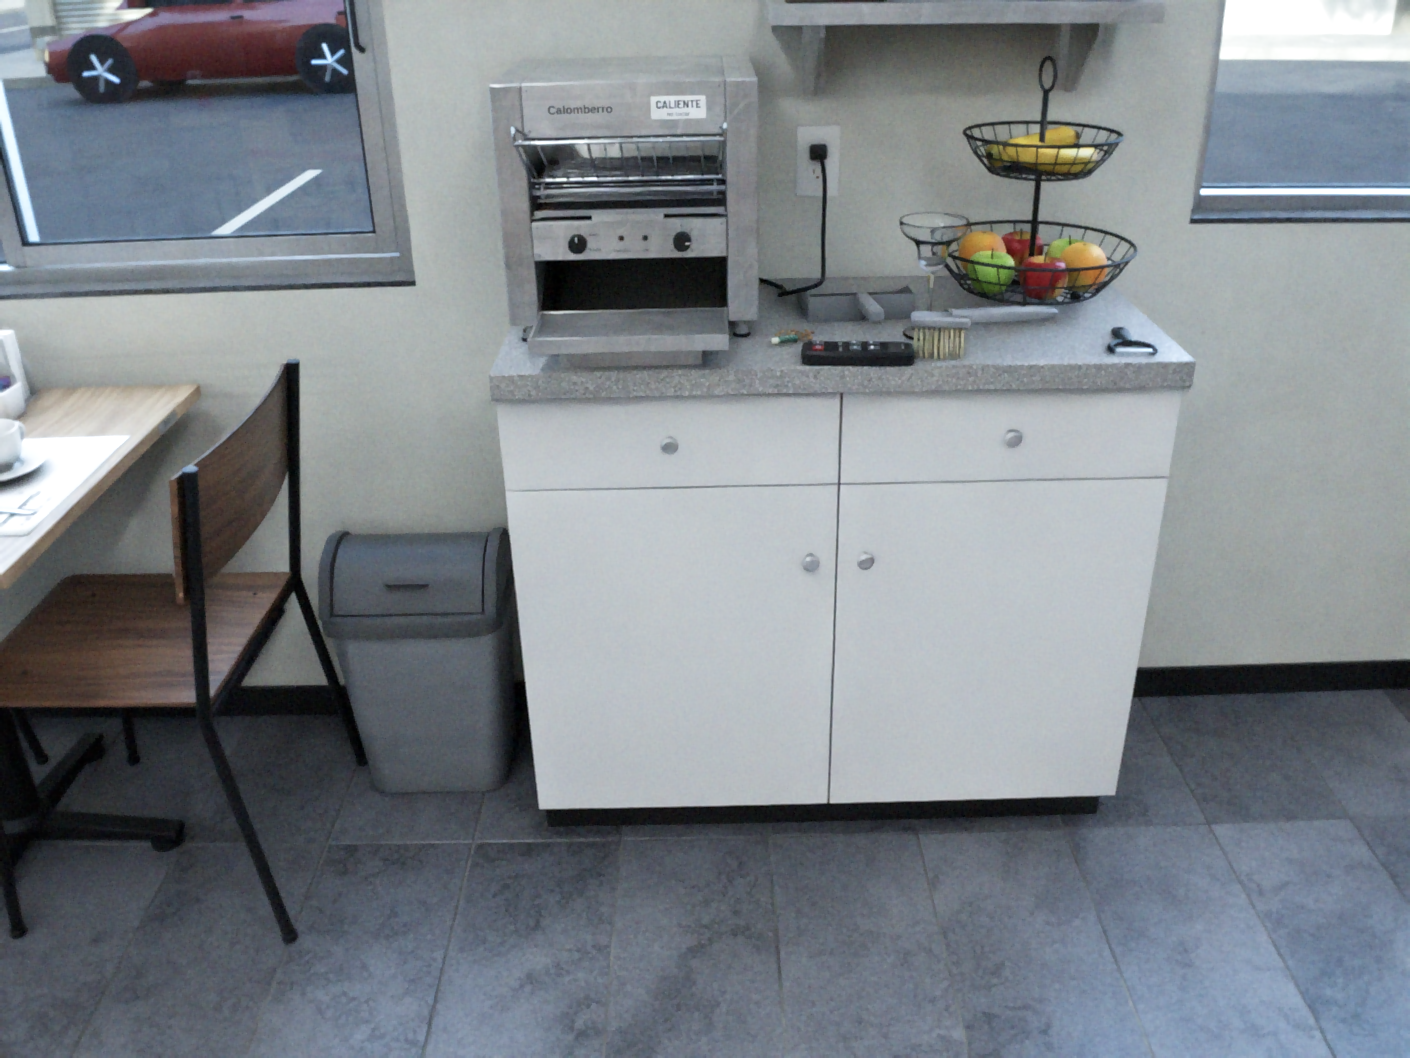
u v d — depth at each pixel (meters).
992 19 1.739
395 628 2.076
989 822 2.172
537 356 1.758
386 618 2.080
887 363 1.688
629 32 1.929
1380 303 2.141
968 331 1.826
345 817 2.216
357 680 2.142
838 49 1.944
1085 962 1.872
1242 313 2.148
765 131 2.001
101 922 1.979
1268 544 2.360
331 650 2.448
